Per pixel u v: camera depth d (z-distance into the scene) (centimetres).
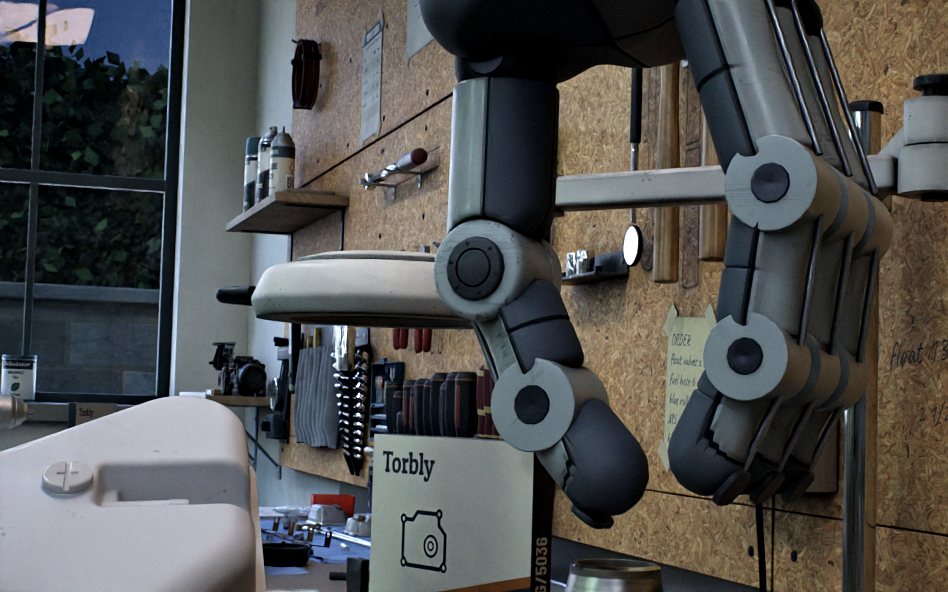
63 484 70.6
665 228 157.9
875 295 118.5
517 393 43.1
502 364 43.8
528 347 43.1
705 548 153.9
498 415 43.3
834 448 130.7
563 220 195.9
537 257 44.4
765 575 132.1
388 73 285.9
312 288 103.6
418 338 248.3
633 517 170.9
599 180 101.5
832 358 40.7
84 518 69.3
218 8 447.1
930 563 117.8
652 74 171.6
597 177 101.7
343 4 325.6
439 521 93.8
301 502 361.0
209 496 75.1
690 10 38.8
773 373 37.0
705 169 97.4
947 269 117.5
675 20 43.8
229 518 70.1
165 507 70.5
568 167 195.1
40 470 72.6
